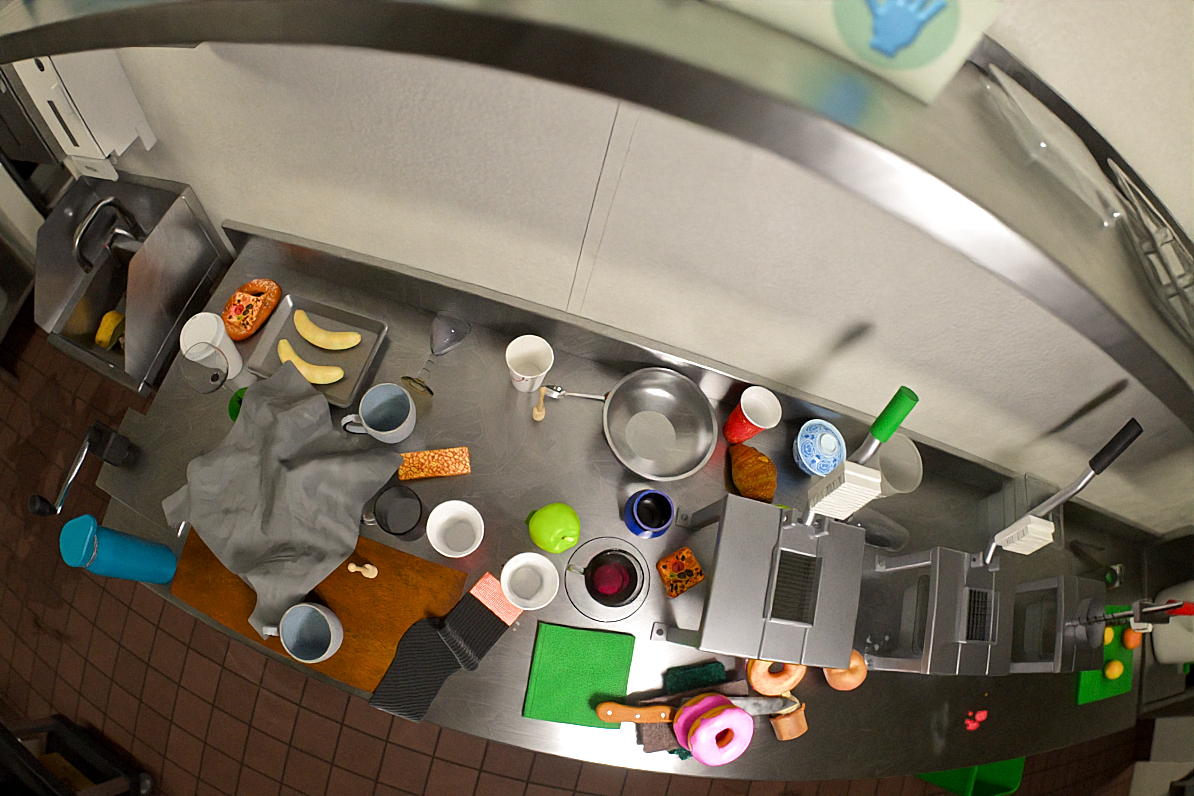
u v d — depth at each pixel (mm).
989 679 788
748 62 170
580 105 476
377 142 573
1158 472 709
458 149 565
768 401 849
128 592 1206
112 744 937
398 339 864
